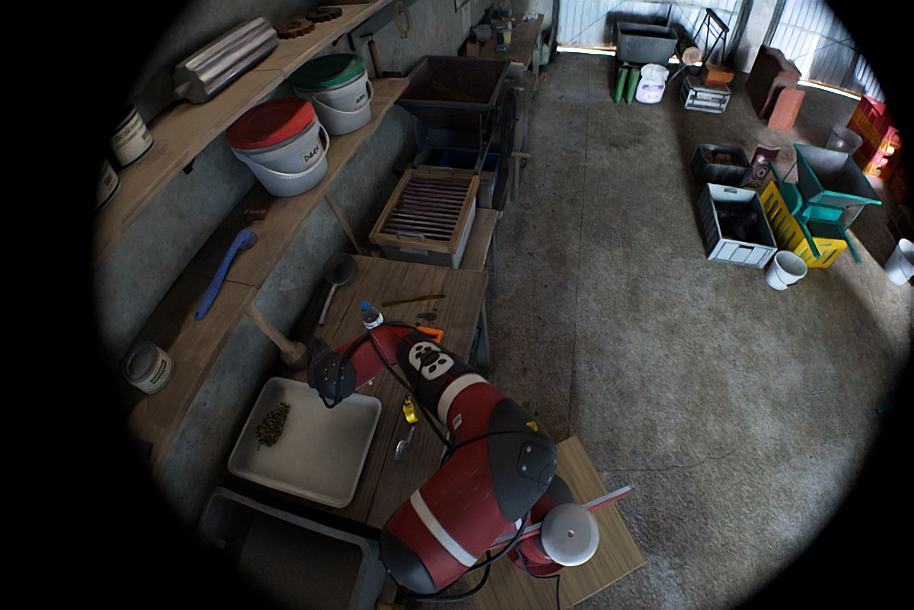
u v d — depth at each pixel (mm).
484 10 3008
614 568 884
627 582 1367
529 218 2740
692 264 2443
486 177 1819
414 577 328
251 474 945
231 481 996
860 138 3052
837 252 2274
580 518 480
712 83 3668
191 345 674
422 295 1349
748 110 3831
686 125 3581
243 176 959
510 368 1998
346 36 1314
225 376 969
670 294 2291
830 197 2065
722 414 1808
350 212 1558
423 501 374
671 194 2900
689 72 4429
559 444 1099
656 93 3748
